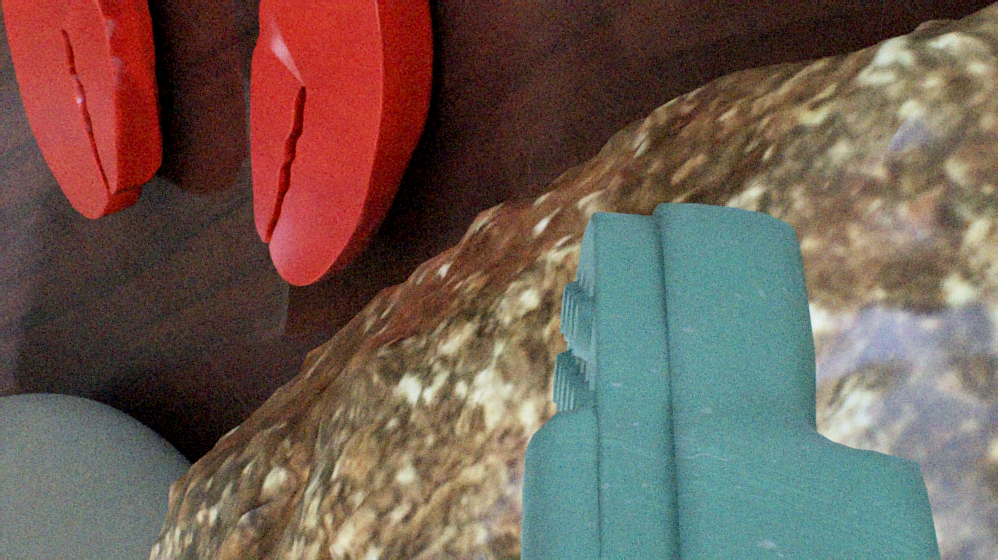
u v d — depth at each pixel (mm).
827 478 122
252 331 368
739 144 225
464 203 328
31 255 408
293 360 362
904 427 203
